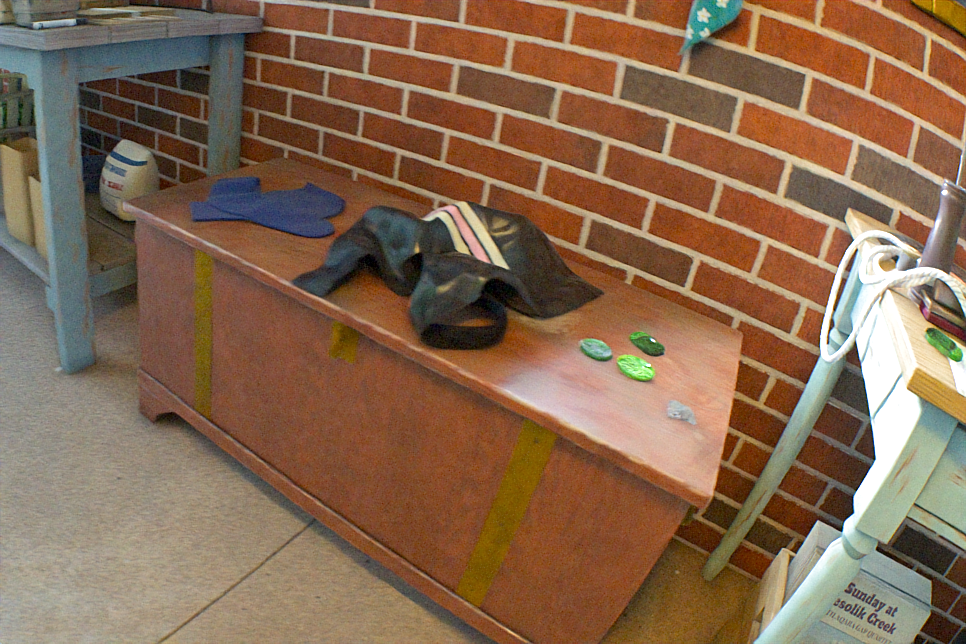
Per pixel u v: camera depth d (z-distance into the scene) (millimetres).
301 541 1073
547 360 726
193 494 1167
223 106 1543
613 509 615
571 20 941
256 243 997
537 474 682
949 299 324
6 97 1856
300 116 1460
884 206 612
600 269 1034
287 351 956
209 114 1563
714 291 879
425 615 927
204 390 1160
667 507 562
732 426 896
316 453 977
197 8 1585
